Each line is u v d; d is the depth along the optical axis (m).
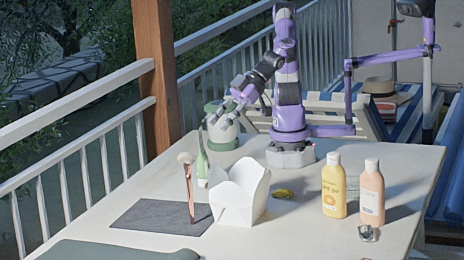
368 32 5.138
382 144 2.386
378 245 1.757
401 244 1.753
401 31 5.051
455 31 4.916
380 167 2.208
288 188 2.108
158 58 2.648
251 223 1.890
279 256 1.741
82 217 2.012
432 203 2.716
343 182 1.873
